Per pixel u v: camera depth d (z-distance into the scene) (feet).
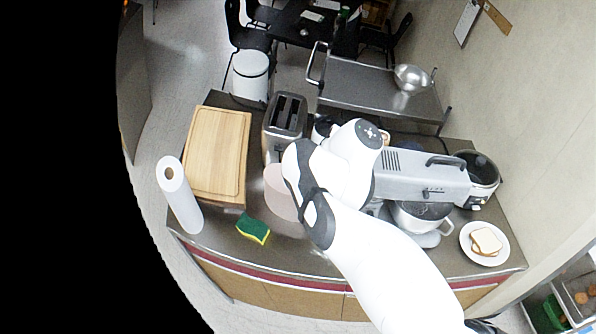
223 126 2.492
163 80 4.249
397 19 13.378
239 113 2.818
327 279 2.044
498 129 4.662
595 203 2.857
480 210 3.903
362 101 4.955
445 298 0.772
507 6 5.219
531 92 4.182
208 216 1.616
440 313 0.705
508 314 5.081
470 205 3.660
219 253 1.410
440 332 0.668
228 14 5.440
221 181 1.968
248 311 2.257
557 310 4.938
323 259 2.203
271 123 2.600
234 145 2.430
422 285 0.784
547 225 3.329
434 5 8.857
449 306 0.748
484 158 3.844
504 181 4.243
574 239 3.123
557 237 3.144
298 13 6.994
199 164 1.870
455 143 4.960
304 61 9.253
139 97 2.560
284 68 8.351
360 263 0.848
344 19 8.053
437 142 4.762
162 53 4.701
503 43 5.072
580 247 3.462
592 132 3.141
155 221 1.574
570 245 3.218
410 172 2.518
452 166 2.886
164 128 3.486
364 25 13.845
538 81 4.105
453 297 0.816
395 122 6.634
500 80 4.910
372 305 0.706
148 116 3.094
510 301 4.265
